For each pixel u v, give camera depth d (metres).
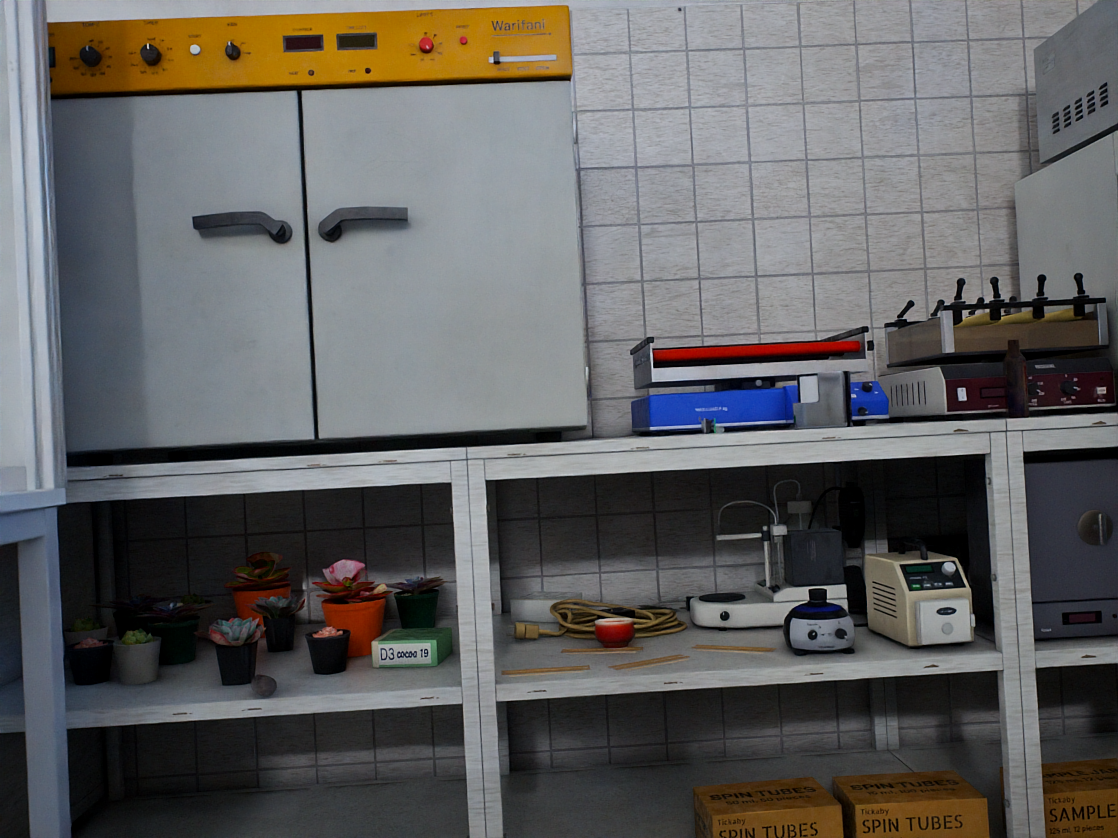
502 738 2.708
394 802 2.541
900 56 2.831
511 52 2.031
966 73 2.838
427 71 2.023
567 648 2.235
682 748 2.777
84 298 2.002
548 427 2.037
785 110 2.816
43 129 1.620
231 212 1.968
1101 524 2.024
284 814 2.498
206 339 2.010
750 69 2.814
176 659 2.281
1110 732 2.800
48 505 1.564
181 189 2.013
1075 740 2.746
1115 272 2.298
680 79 2.805
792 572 2.334
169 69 2.002
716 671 1.963
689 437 1.962
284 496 2.744
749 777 2.588
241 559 2.736
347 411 2.019
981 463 2.249
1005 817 2.178
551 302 2.039
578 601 2.485
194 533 2.732
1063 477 2.059
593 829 2.302
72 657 2.115
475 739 1.941
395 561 2.753
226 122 2.018
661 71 2.804
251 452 2.742
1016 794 1.982
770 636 2.251
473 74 2.027
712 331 2.798
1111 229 2.305
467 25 2.027
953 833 2.019
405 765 2.746
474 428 2.029
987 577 2.248
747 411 2.239
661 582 2.782
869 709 2.800
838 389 2.016
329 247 2.023
